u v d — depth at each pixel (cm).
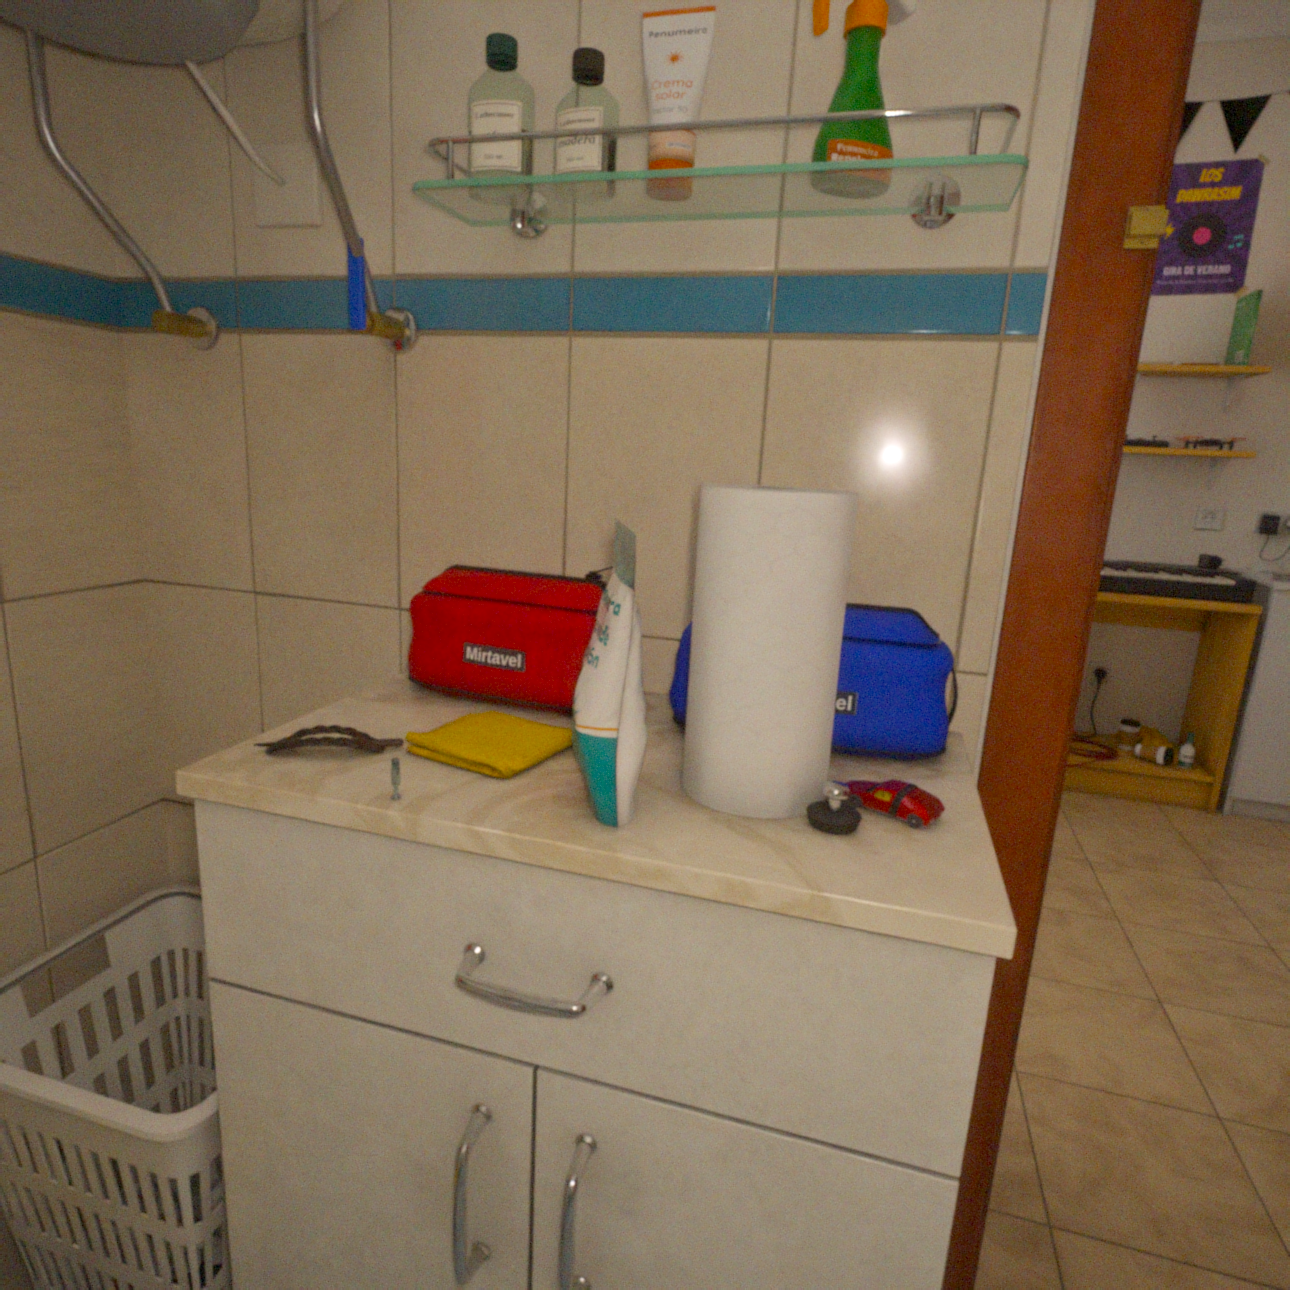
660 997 54.4
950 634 78.0
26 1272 99.5
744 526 54.2
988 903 48.3
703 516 57.4
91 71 91.0
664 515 83.5
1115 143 66.4
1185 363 274.0
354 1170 66.0
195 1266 80.6
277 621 100.1
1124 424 71.1
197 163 90.5
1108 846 248.4
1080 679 79.8
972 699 78.6
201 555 101.3
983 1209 89.9
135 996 110.7
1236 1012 173.7
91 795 100.9
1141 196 66.7
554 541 87.6
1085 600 73.9
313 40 67.5
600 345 81.9
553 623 76.1
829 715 59.0
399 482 91.4
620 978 55.0
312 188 85.9
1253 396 282.5
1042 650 75.8
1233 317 278.1
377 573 94.6
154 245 94.2
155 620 105.5
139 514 102.7
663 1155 57.0
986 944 46.4
